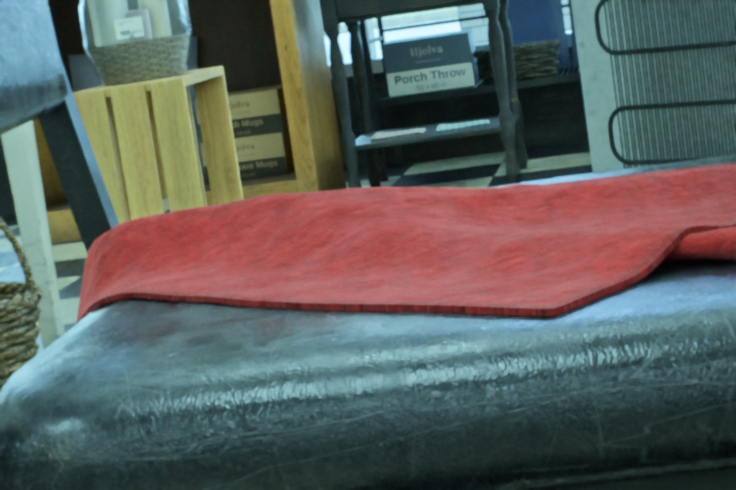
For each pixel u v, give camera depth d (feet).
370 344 1.584
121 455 1.552
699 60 5.158
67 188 2.629
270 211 2.173
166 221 2.226
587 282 1.685
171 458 1.546
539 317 1.589
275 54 15.817
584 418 1.495
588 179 2.464
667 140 5.306
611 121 5.345
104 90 9.663
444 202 2.130
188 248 2.176
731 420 1.479
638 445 1.493
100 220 2.630
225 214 2.201
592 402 1.495
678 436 1.488
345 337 1.626
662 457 1.494
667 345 1.501
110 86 9.891
